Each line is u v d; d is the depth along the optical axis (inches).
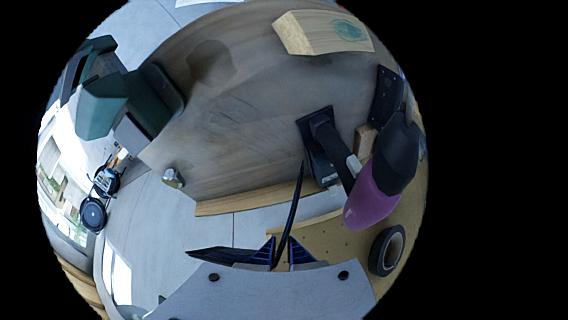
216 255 5.39
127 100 3.66
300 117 7.48
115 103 2.95
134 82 3.90
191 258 13.28
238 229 13.48
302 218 10.83
